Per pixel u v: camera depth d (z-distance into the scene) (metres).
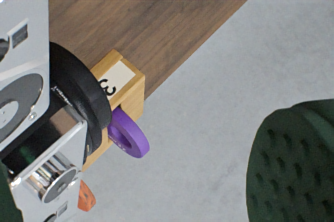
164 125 0.601
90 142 0.326
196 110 0.606
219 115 0.605
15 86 0.205
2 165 0.103
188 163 0.591
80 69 0.323
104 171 0.587
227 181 0.588
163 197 0.582
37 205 0.288
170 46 0.547
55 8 0.371
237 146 0.597
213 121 0.603
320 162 0.116
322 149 0.115
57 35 0.393
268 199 0.132
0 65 0.189
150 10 0.470
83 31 0.415
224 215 0.579
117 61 0.461
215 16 0.582
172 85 0.612
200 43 0.599
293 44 0.628
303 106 0.125
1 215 0.094
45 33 0.196
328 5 0.641
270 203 0.131
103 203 0.579
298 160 0.122
